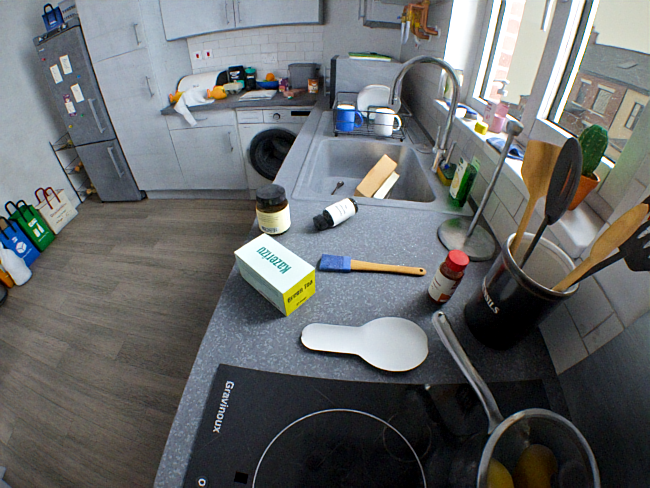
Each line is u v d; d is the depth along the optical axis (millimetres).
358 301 446
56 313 1377
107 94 1561
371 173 769
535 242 254
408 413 305
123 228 2056
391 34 1622
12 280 1515
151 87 1545
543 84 469
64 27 1097
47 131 1831
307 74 1742
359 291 461
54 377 1064
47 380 1042
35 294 1478
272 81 1761
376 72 1155
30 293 1480
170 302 1506
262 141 1851
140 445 909
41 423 867
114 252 1829
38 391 984
